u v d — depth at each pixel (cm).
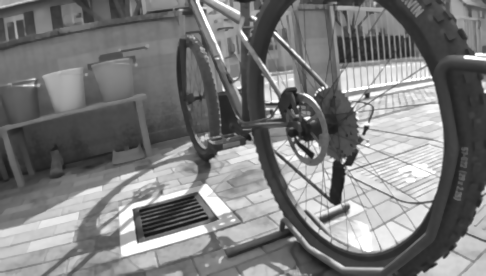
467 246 64.6
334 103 61.3
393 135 169.1
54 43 194.1
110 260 84.5
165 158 188.1
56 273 78.3
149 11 216.6
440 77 31.0
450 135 31.5
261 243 83.8
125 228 103.9
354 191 108.6
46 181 172.6
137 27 216.8
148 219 109.7
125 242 94.3
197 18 124.6
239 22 83.6
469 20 406.1
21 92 159.2
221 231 95.6
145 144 195.0
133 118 230.8
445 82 31.0
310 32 277.9
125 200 129.7
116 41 212.8
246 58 91.8
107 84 181.5
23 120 163.7
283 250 81.0
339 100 60.7
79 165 200.8
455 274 56.9
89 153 221.9
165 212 115.5
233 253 80.7
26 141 199.5
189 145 212.5
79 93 178.5
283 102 63.5
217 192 127.0
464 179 32.5
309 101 58.0
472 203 33.1
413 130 173.0
